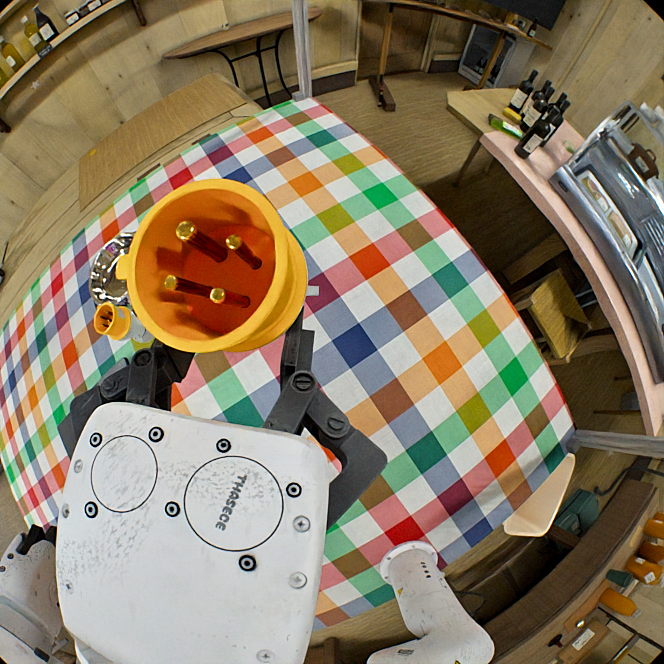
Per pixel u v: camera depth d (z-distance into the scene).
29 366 0.508
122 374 0.104
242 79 1.370
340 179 0.592
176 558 0.052
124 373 0.104
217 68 1.179
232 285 0.114
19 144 0.628
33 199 1.016
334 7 1.004
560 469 0.852
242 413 0.494
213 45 0.836
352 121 1.731
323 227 0.565
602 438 0.372
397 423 0.489
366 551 0.438
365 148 0.614
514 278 1.301
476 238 1.526
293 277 0.115
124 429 0.077
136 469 0.068
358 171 0.597
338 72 1.621
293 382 0.113
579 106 1.304
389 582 0.412
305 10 0.354
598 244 0.720
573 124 1.528
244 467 0.078
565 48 0.893
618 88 0.739
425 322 0.525
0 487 1.119
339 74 1.665
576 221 0.765
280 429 0.097
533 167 0.813
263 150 0.616
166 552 0.052
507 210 1.578
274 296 0.079
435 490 0.462
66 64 0.473
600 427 1.275
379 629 1.054
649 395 0.622
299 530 0.069
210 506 0.066
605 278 0.719
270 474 0.078
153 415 0.084
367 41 1.467
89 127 0.968
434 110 1.789
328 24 1.151
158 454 0.073
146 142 0.745
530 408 0.488
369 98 1.806
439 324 0.524
